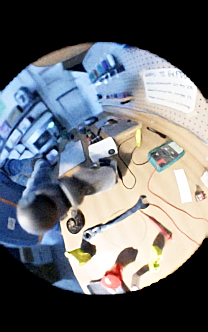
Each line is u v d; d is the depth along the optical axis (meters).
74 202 0.115
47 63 0.052
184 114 0.155
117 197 0.271
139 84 0.240
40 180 0.132
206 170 0.132
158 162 0.218
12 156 1.430
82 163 0.449
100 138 0.484
